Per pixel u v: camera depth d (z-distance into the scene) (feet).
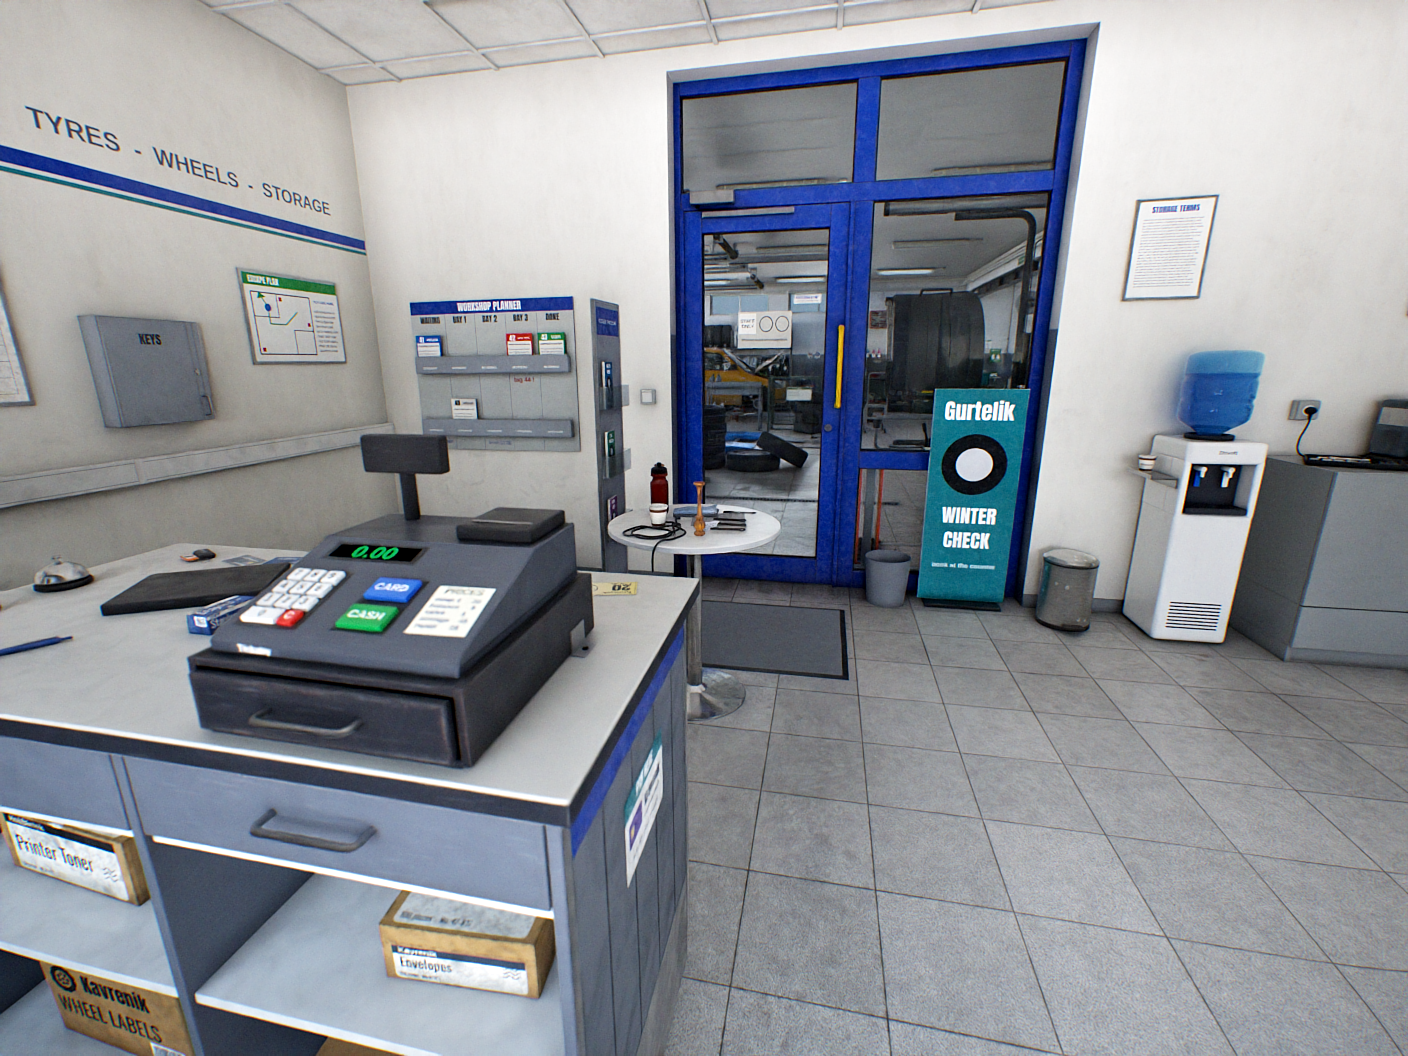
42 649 3.147
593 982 2.562
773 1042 4.065
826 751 7.148
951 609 11.176
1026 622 10.573
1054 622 10.245
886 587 11.185
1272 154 8.924
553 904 2.243
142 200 8.239
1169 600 9.585
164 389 8.298
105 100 7.785
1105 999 4.321
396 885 2.443
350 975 2.995
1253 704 7.979
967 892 5.203
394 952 2.934
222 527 9.529
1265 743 7.171
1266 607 9.481
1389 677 8.611
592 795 2.444
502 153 11.241
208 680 2.287
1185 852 5.600
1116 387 10.060
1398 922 4.863
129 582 4.119
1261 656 9.256
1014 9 9.147
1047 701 8.114
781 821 6.055
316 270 11.075
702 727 7.657
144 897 3.411
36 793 2.744
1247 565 9.940
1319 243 9.056
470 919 2.927
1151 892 5.183
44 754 2.663
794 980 4.475
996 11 9.198
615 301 11.464
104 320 7.583
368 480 12.613
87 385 7.710
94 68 7.655
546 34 9.788
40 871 3.601
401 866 2.364
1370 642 8.729
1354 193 8.835
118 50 7.903
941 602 11.336
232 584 3.864
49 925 3.280
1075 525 10.708
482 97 11.075
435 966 2.921
